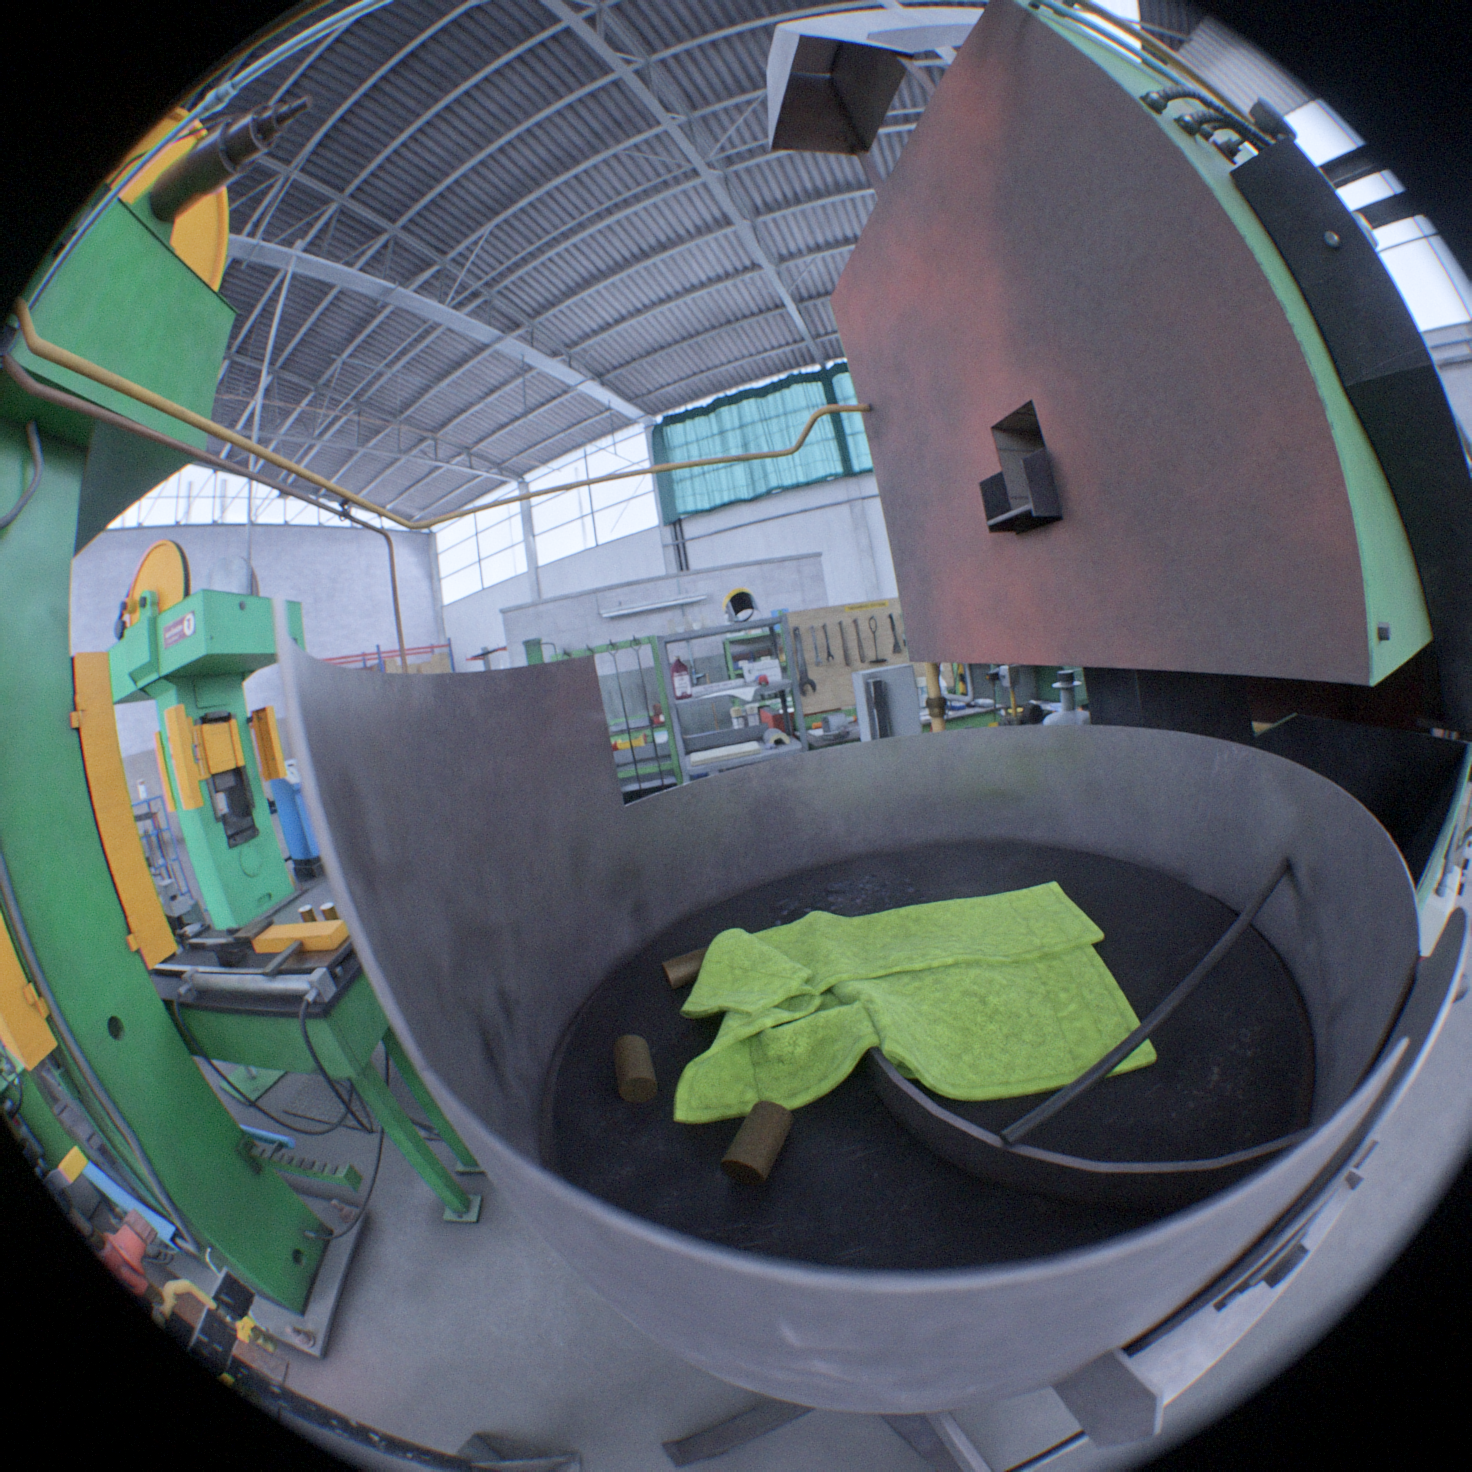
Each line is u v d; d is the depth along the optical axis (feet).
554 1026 1.394
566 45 6.795
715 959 1.549
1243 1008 0.772
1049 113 0.742
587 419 38.317
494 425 36.027
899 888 2.027
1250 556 0.993
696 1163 0.867
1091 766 1.875
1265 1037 0.646
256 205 7.373
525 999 1.279
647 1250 0.189
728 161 15.681
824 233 21.181
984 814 2.272
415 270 17.947
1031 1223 0.534
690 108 11.943
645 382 34.670
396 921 0.699
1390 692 3.500
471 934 1.095
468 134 10.326
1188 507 1.183
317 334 19.120
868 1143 0.857
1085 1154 0.638
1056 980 1.198
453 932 1.000
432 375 27.830
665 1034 1.356
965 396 2.218
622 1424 0.976
